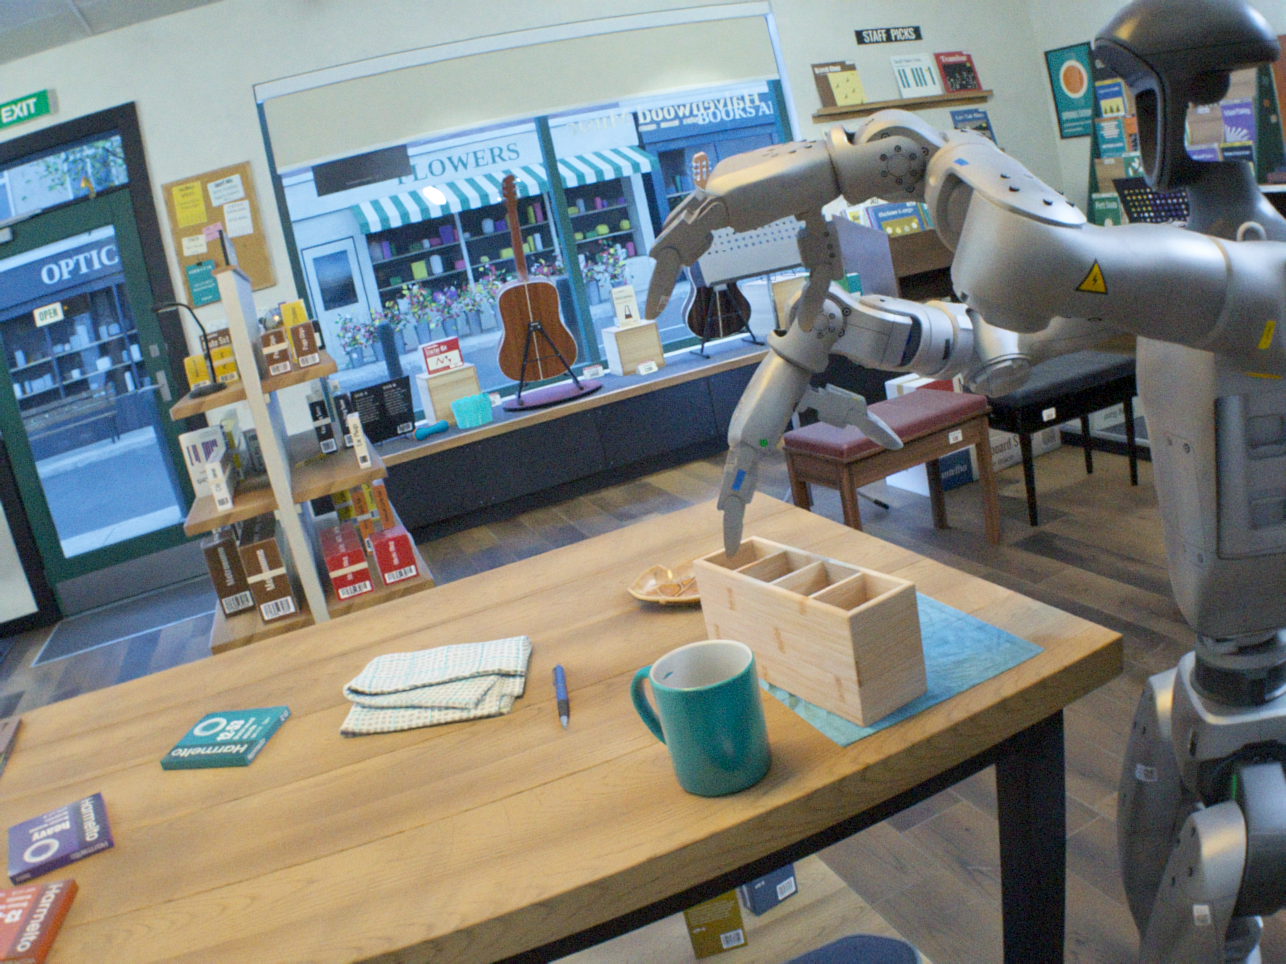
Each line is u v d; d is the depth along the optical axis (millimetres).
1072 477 3552
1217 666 708
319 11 4587
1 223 4126
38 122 4148
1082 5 5674
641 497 4575
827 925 1334
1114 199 5614
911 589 766
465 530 4659
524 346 4872
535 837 709
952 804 1869
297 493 2321
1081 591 2636
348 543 2509
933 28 5891
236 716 997
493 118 5053
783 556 906
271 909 660
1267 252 492
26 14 3530
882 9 5738
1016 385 857
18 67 4050
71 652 3994
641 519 4243
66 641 4180
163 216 4485
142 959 607
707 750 702
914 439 2922
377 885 676
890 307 777
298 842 750
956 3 5927
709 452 5052
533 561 1360
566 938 701
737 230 629
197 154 4495
